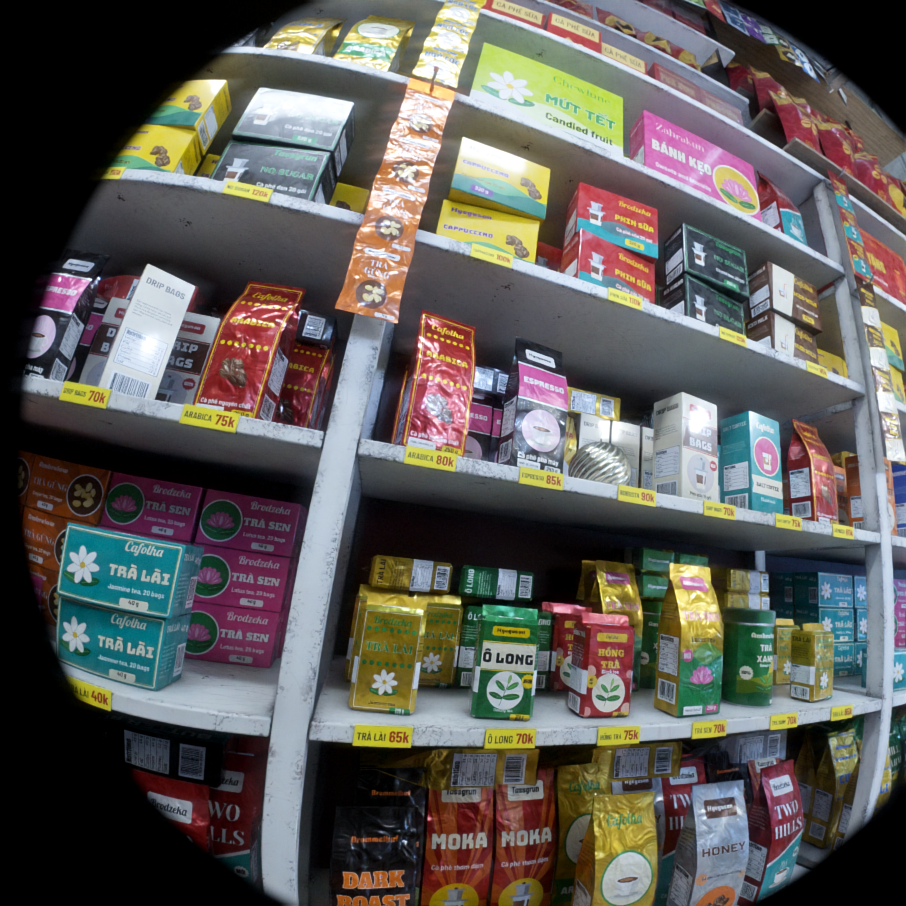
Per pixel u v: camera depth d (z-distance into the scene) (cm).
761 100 107.8
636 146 84.4
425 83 59.3
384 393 85.5
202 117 52.9
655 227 74.7
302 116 57.5
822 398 86.1
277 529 61.1
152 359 49.0
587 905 48.8
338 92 63.3
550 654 67.6
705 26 121.4
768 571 107.2
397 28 67.7
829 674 68.7
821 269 89.8
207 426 43.4
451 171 78.3
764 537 78.5
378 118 68.1
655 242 73.8
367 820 44.7
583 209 70.9
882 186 104.8
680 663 57.7
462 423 55.6
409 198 53.7
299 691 41.2
